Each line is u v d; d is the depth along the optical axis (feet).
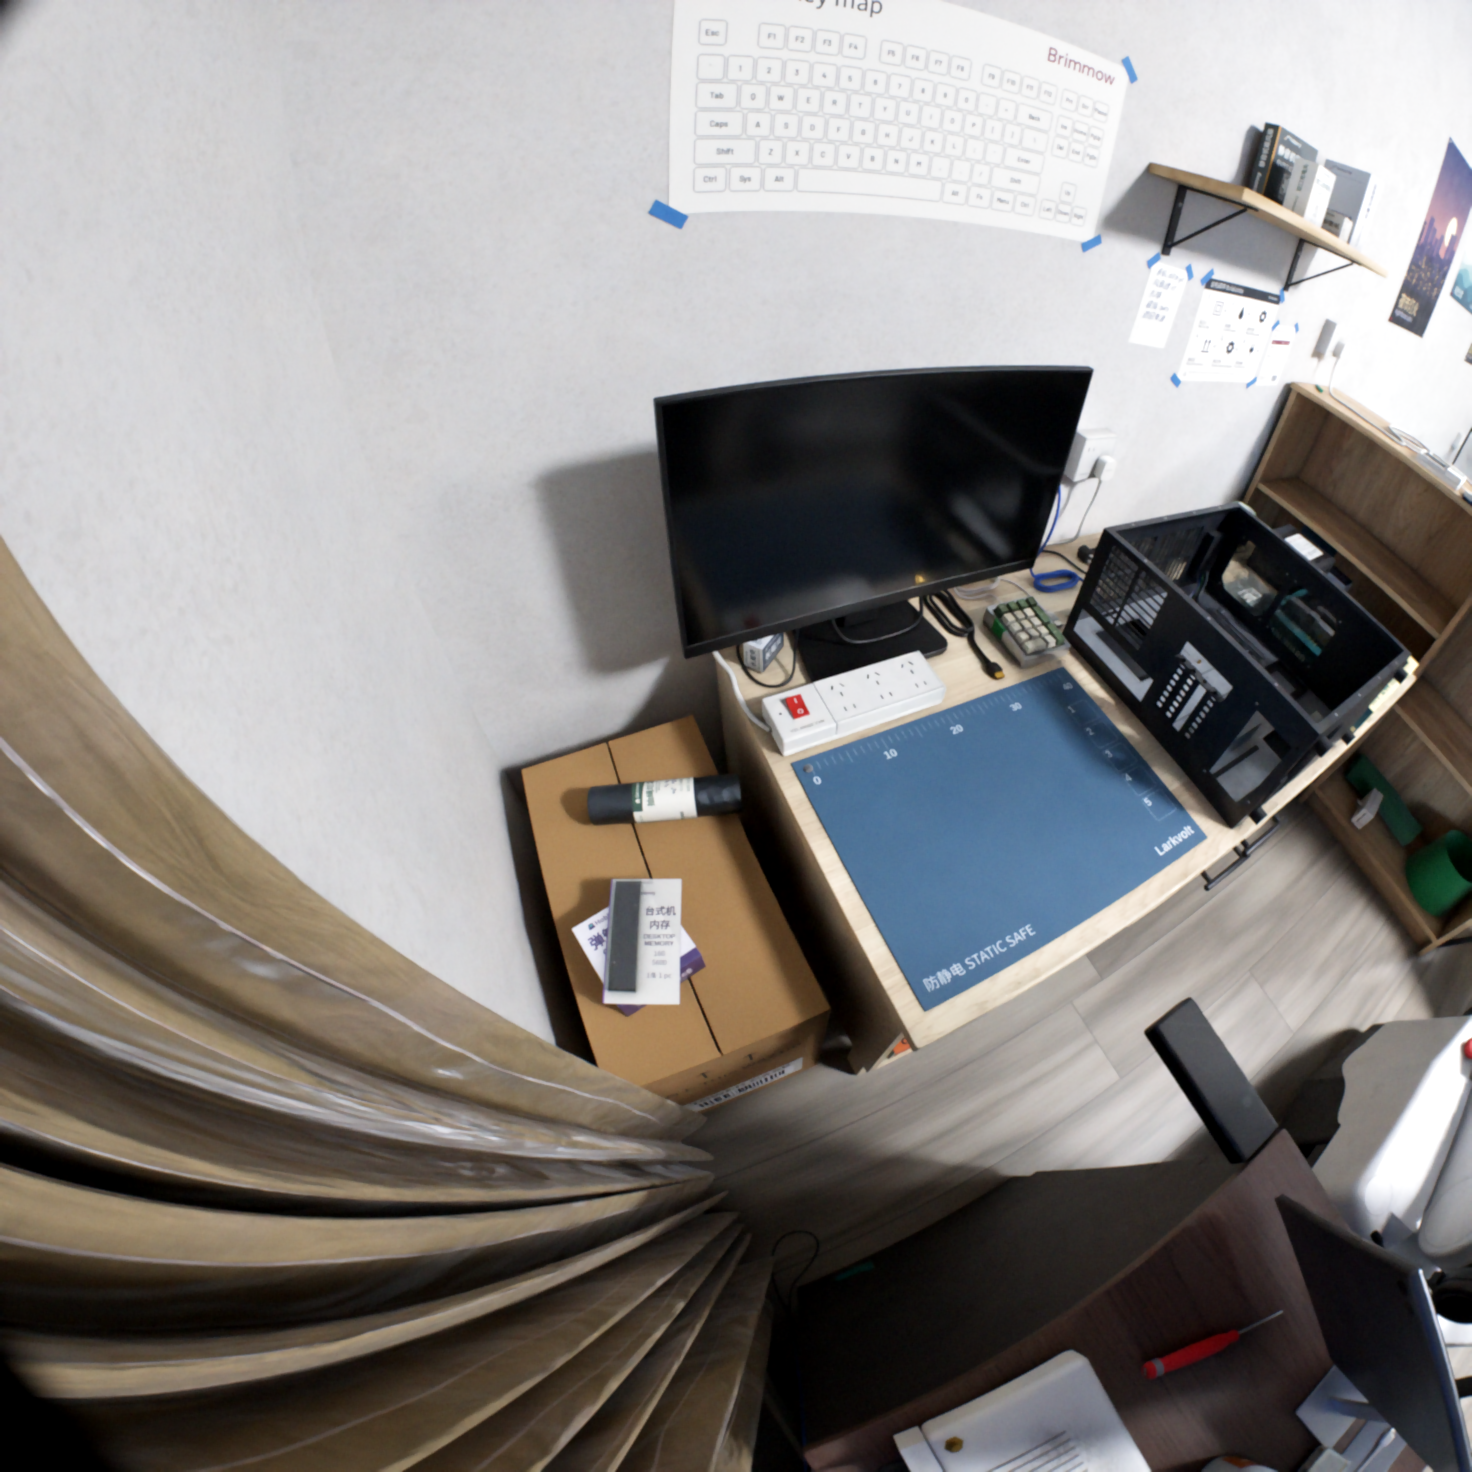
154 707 0.533
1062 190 2.118
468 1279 0.553
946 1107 3.087
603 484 2.269
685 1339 0.796
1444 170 2.670
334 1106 0.382
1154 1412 0.682
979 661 2.967
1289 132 1.989
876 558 2.524
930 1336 1.147
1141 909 2.130
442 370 1.654
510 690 2.719
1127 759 2.619
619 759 2.789
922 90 1.621
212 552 0.741
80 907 0.233
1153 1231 1.143
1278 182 2.221
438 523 2.013
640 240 1.682
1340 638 2.719
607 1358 0.559
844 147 1.706
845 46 1.417
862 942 1.996
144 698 0.512
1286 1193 1.046
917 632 3.008
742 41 1.300
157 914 0.296
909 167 1.844
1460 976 3.494
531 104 1.198
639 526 2.482
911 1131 2.981
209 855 0.313
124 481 0.484
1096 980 3.668
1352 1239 0.581
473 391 1.763
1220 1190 1.087
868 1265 2.181
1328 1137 2.266
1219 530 3.198
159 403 0.560
